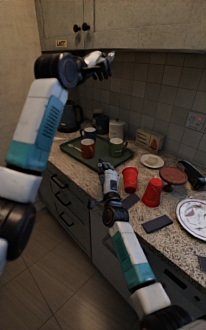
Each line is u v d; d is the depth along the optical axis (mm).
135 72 964
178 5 450
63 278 1174
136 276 372
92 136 1019
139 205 653
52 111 300
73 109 1177
